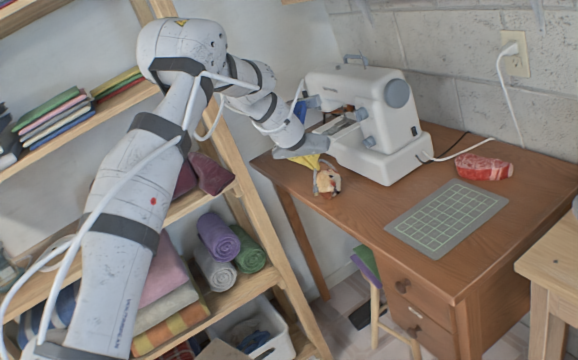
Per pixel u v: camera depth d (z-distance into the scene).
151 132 0.463
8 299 0.429
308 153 0.992
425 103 1.316
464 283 0.747
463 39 1.030
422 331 1.026
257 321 1.743
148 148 0.460
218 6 1.357
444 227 0.888
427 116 1.342
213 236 1.325
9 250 1.314
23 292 1.080
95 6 1.197
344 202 1.121
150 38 0.514
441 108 1.259
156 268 1.252
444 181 1.030
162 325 1.248
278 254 1.310
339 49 1.591
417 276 0.815
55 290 0.364
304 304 1.423
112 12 1.225
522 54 0.880
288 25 1.481
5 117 1.083
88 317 0.397
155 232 0.460
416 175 1.099
